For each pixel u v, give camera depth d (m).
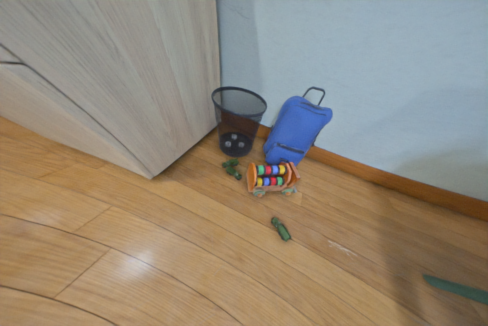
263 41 0.525
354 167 0.752
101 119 0.308
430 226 0.665
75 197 0.453
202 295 0.361
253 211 0.524
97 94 0.290
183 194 0.512
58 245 0.386
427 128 0.549
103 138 0.325
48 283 0.351
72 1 0.248
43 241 0.389
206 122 0.674
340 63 0.490
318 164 0.799
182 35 0.398
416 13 0.406
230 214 0.498
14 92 0.289
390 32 0.428
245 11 0.498
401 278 0.499
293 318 0.373
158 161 0.488
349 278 0.457
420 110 0.518
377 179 0.758
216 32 0.512
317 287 0.422
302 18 0.458
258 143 0.814
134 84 0.332
